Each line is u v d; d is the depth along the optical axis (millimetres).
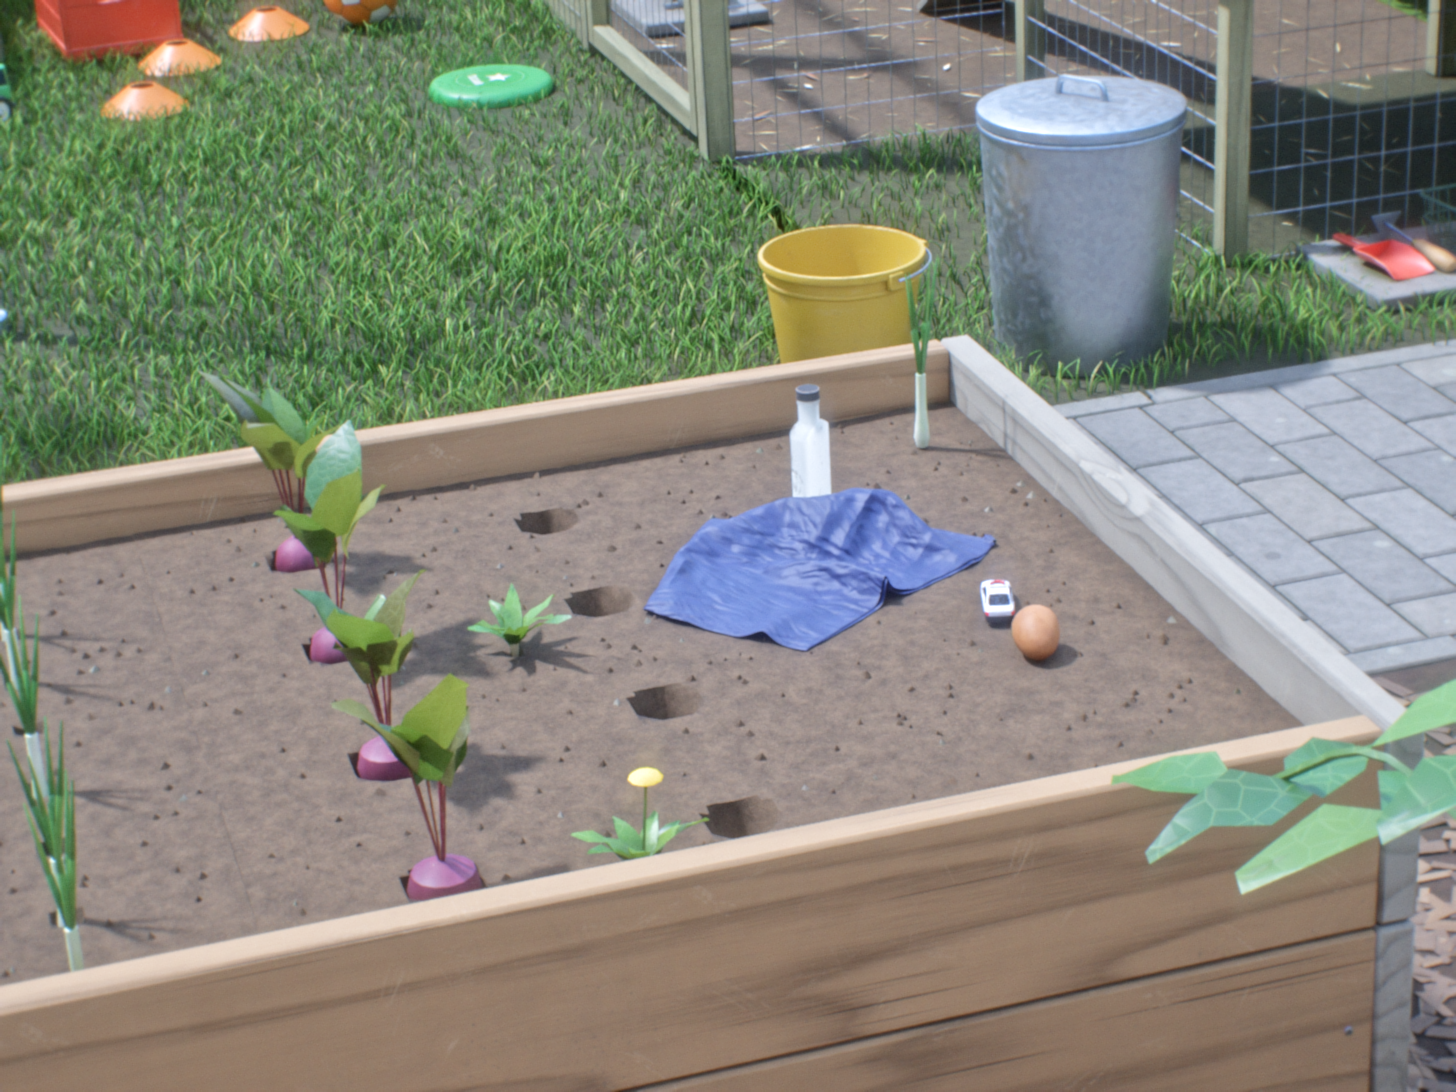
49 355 4988
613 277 5216
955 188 5593
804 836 2253
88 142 6050
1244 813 906
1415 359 4656
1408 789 749
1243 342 4741
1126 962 2372
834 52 6566
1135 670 2618
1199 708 2546
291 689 2666
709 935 2242
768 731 2545
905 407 3219
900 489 3017
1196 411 4498
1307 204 5395
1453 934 3123
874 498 2875
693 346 4831
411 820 2432
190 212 5604
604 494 3046
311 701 2640
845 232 4672
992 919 2316
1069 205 4519
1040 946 2340
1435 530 4055
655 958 2235
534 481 3088
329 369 4811
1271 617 2561
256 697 2656
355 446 2719
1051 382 4642
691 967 2248
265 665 2715
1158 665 2626
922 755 2492
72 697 2676
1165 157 4538
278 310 5142
